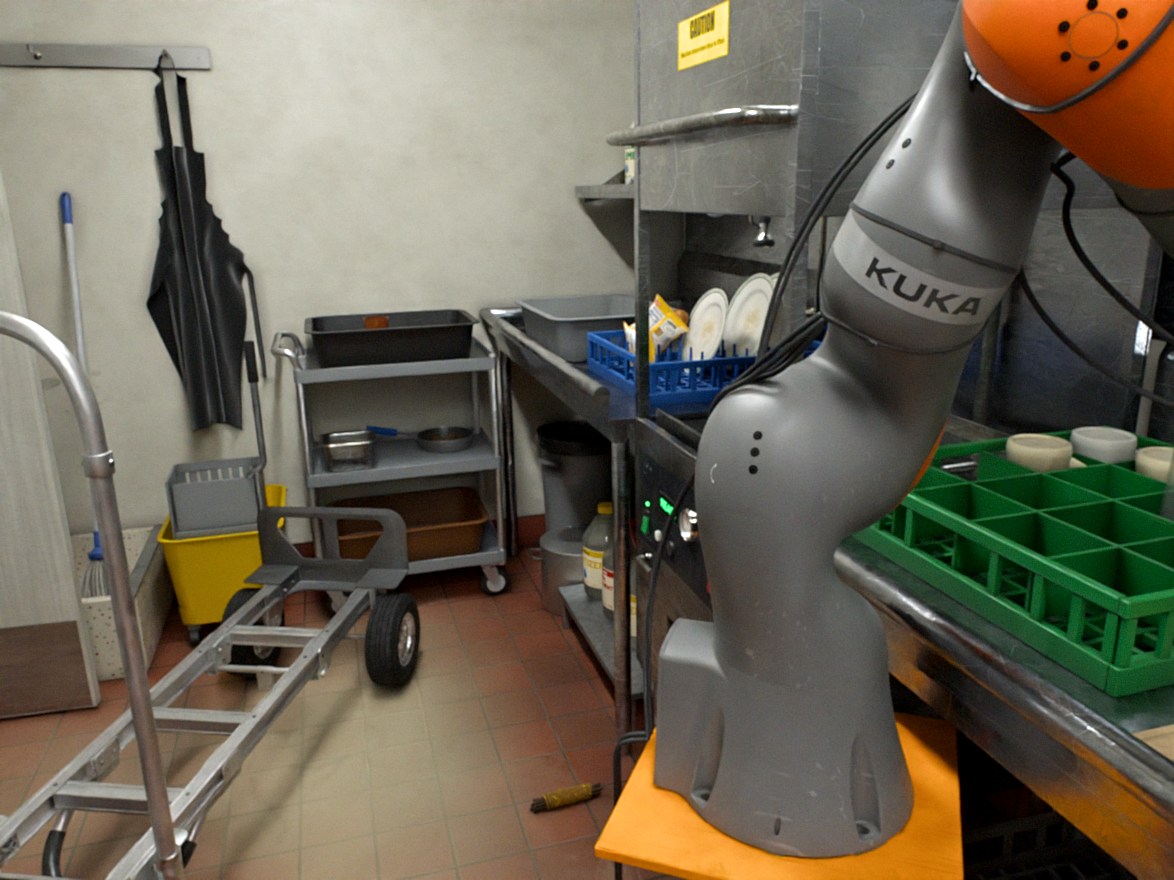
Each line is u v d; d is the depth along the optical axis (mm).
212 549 2679
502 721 2350
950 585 1073
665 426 1883
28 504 2264
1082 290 1561
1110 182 583
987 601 1014
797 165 1197
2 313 1266
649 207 1745
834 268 711
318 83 2895
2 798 2086
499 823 1972
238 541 2694
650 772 967
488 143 3093
